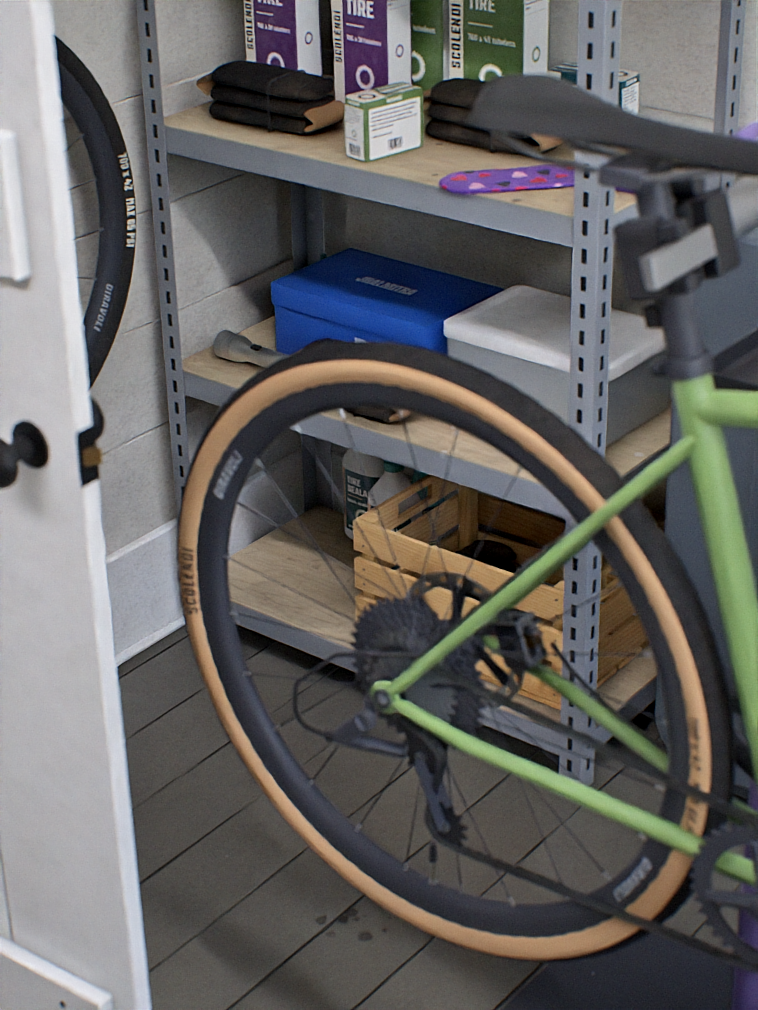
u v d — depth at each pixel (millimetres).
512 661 1996
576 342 2565
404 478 3192
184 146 2885
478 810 2865
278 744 2214
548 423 1779
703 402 1657
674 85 2792
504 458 2776
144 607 3272
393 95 2696
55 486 1810
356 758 2989
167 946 2611
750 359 2158
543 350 2789
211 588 2168
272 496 3471
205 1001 2515
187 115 2937
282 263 3348
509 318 2907
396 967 2565
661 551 1755
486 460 2771
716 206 1630
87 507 1800
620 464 2750
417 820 2846
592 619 2760
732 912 2648
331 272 3117
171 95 3014
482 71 2821
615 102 2423
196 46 3029
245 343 3078
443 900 2126
